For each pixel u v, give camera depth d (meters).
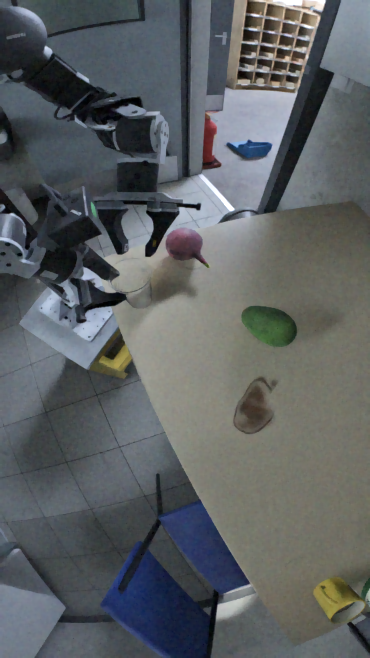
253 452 0.371
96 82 0.618
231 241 0.480
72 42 0.362
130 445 1.042
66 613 0.706
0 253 0.188
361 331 0.427
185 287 0.450
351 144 0.420
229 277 0.456
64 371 1.134
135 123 0.200
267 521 0.334
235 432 0.381
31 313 0.714
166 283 0.452
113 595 0.255
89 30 0.323
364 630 0.256
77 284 0.288
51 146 0.906
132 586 0.305
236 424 0.384
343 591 0.229
